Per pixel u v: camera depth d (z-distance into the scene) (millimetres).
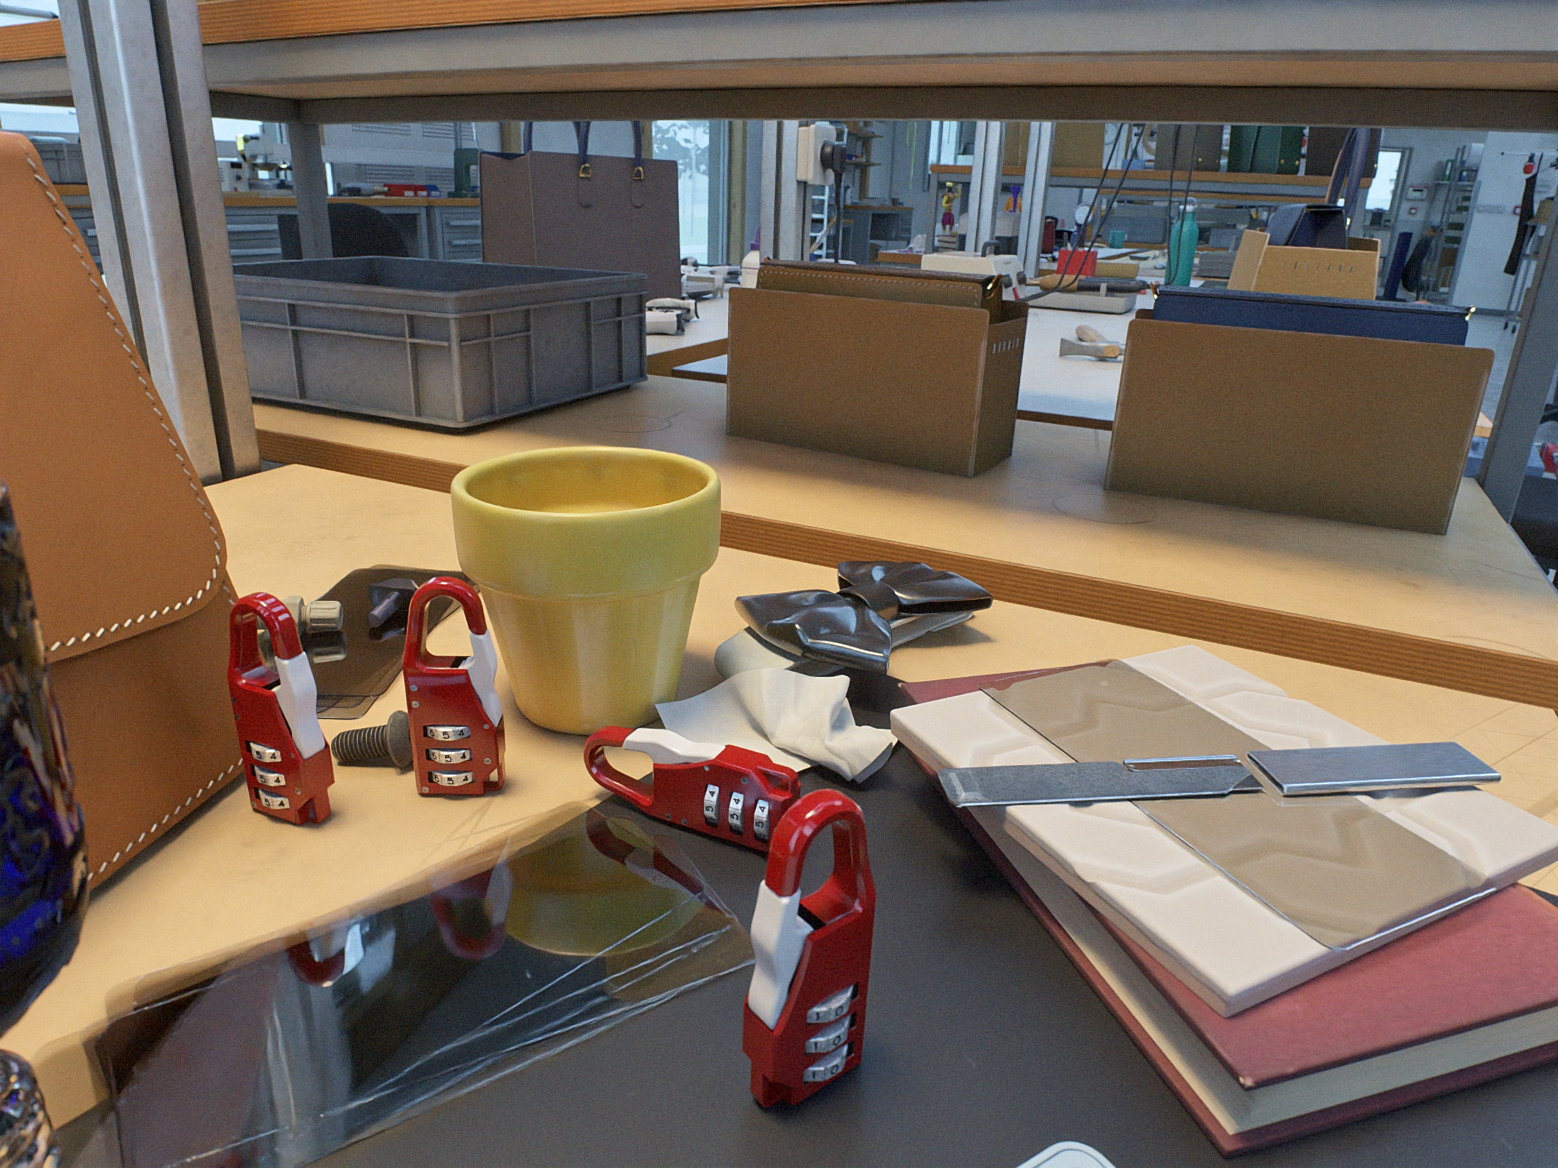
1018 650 483
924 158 14024
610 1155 220
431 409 867
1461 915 268
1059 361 1388
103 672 297
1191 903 257
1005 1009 265
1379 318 675
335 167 6022
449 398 853
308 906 295
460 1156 218
